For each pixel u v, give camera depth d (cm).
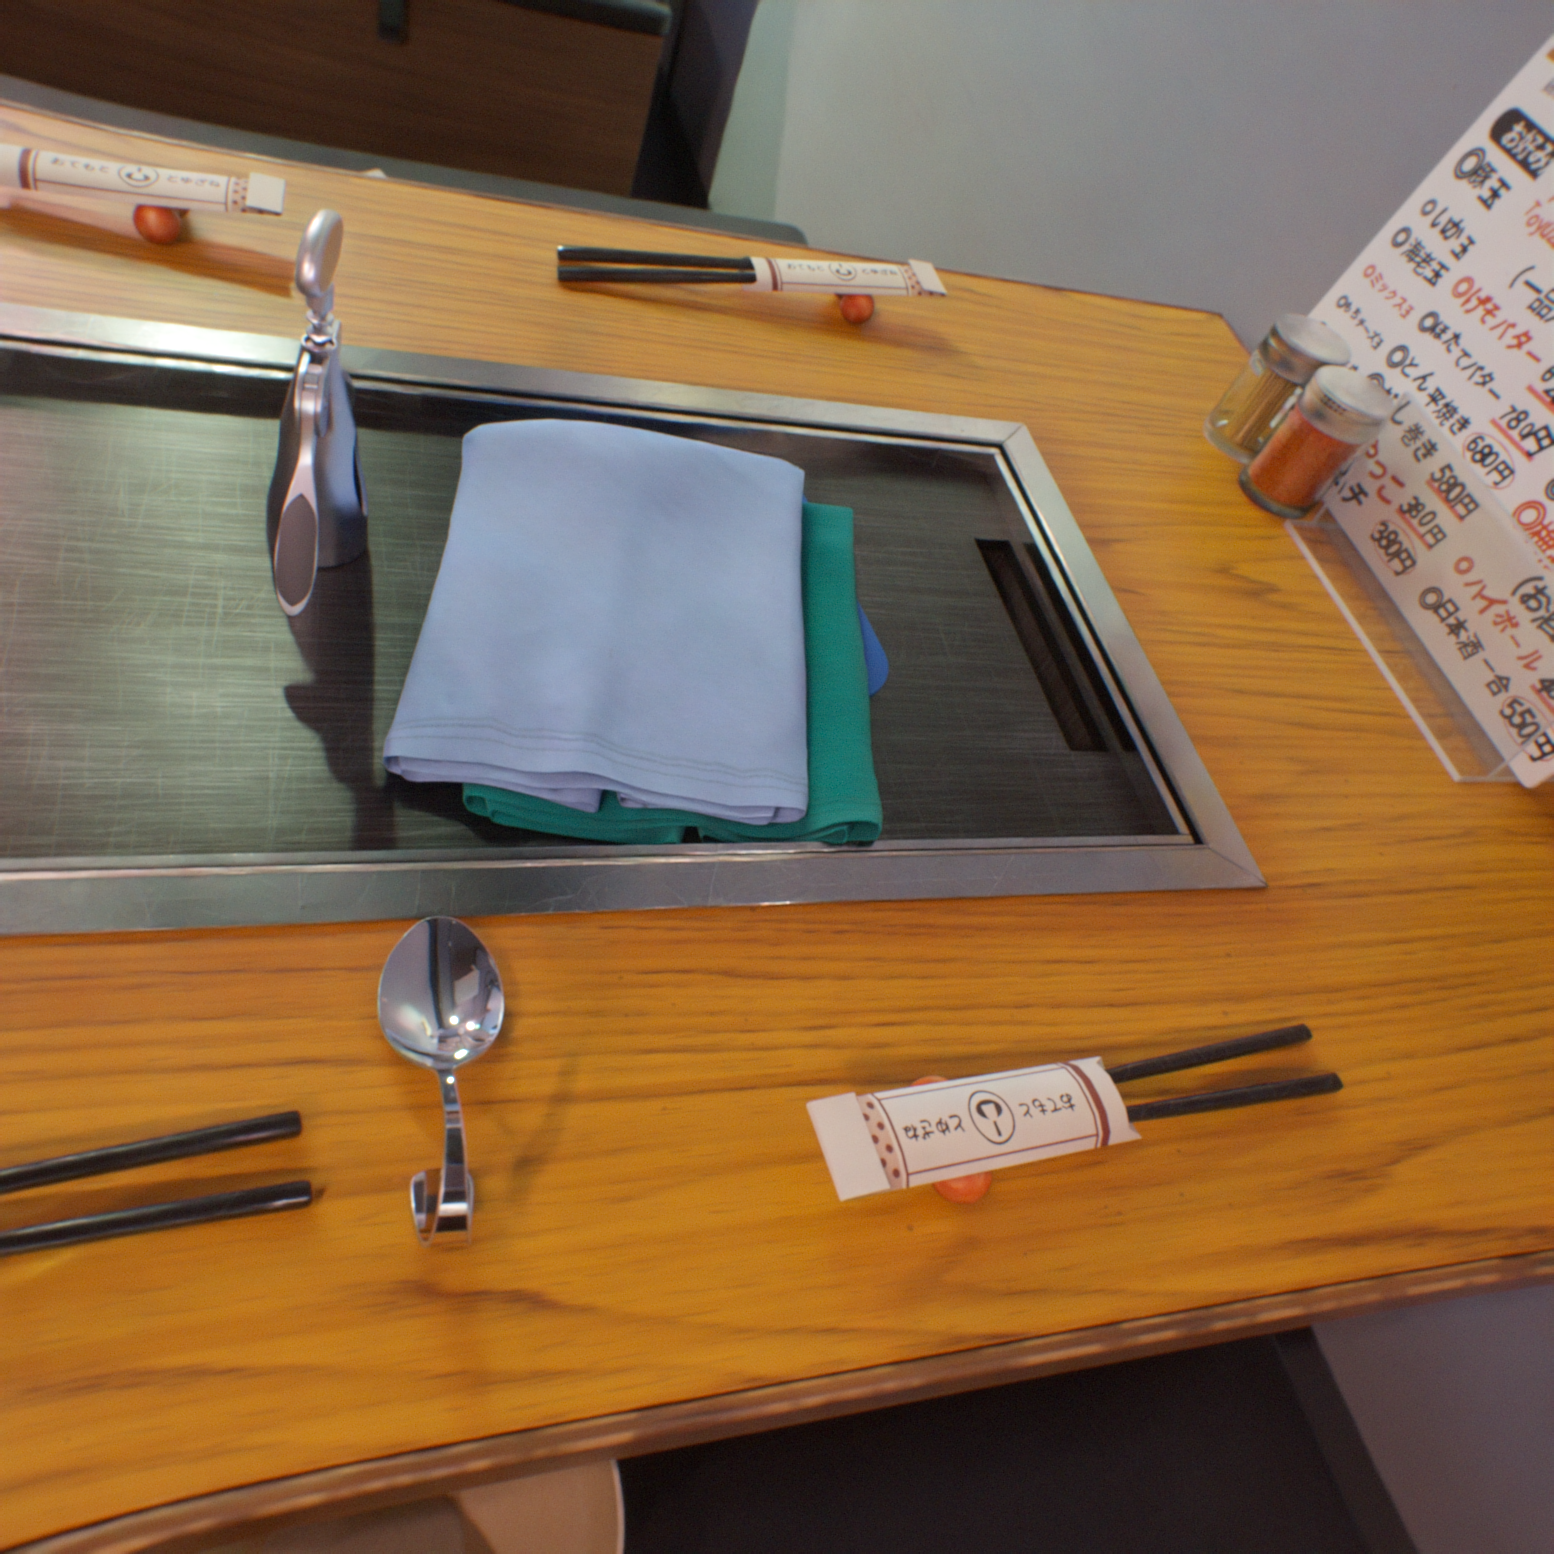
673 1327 38.6
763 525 60.8
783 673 55.6
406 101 173.5
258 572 54.4
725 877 49.2
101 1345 34.2
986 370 80.0
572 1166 40.8
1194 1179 47.1
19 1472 32.3
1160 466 78.7
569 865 47.5
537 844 49.7
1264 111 92.4
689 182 226.6
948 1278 42.0
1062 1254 43.7
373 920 43.9
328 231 44.6
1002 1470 64.7
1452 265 74.0
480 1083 41.6
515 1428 35.8
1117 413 81.3
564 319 70.3
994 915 52.3
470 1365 36.4
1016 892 53.0
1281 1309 44.8
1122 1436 67.6
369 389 61.9
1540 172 70.1
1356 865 60.6
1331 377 74.0
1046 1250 43.7
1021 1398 67.3
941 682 62.5
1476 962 58.8
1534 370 68.9
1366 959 56.9
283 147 122.4
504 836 49.5
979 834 56.8
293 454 51.2
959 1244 42.9
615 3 167.9
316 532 49.8
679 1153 42.1
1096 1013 50.6
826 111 168.1
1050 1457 65.8
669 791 51.4
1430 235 75.5
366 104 172.8
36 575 51.0
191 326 61.0
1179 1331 43.3
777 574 58.9
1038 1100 44.5
